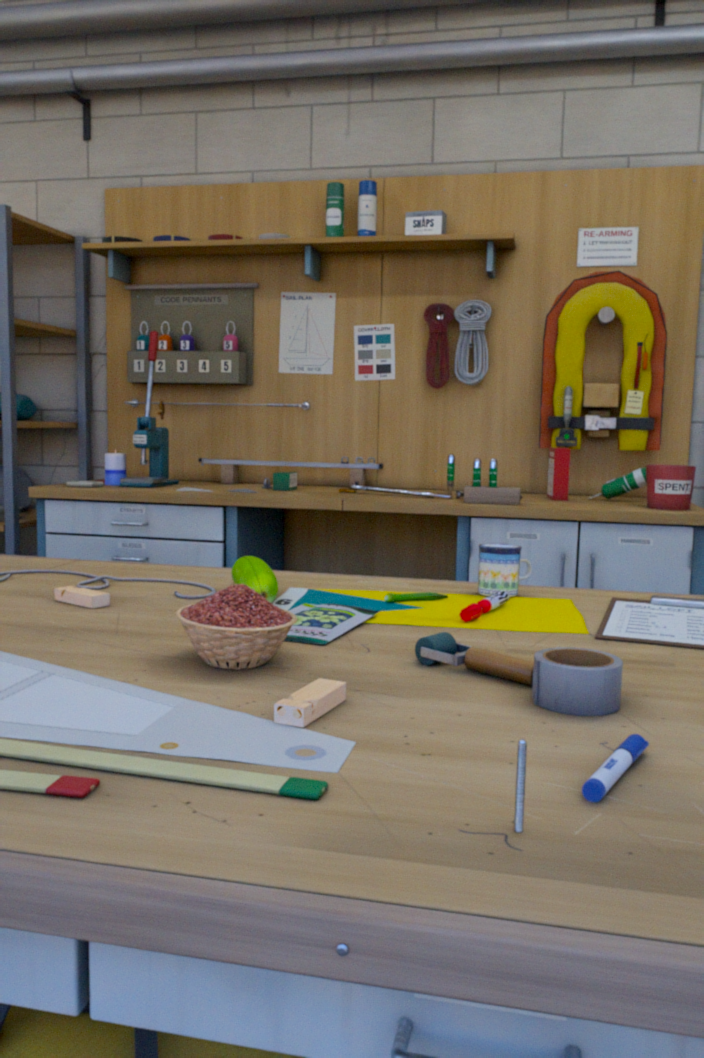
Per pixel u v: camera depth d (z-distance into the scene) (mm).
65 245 3493
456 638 1245
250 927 553
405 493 2935
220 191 3311
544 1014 573
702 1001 496
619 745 837
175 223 3363
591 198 3033
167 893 564
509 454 3191
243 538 2953
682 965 498
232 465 3326
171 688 986
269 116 3262
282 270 3294
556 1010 516
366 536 3343
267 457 3389
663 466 2622
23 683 991
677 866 607
